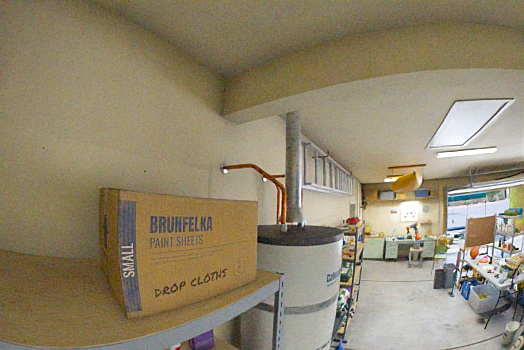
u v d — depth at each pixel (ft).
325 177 6.827
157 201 1.039
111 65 1.693
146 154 2.165
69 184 1.311
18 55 0.544
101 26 1.449
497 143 4.647
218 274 1.346
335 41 2.335
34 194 0.931
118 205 0.838
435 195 16.209
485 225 7.017
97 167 1.613
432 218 16.635
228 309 1.160
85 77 1.422
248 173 3.901
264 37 2.452
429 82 1.775
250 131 4.057
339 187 9.838
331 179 7.667
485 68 1.080
